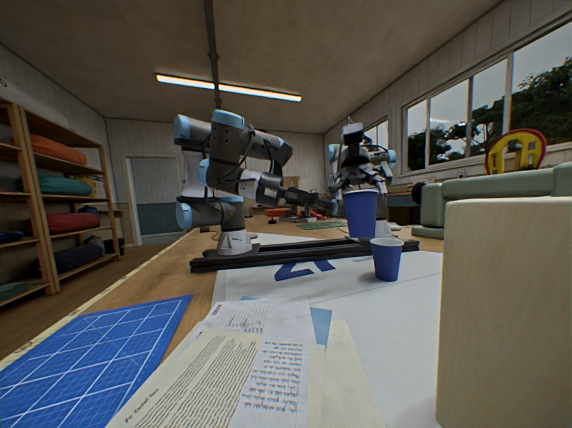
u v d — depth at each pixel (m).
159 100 3.267
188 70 2.595
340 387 0.202
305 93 3.319
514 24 1.832
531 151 1.619
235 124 0.338
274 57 2.455
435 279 0.442
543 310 0.107
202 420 0.177
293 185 5.258
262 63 2.548
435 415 0.164
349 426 0.166
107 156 3.705
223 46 2.239
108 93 2.991
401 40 2.306
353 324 0.302
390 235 0.672
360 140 0.399
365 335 0.276
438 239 0.824
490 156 1.872
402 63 2.709
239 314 0.345
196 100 3.334
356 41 2.281
